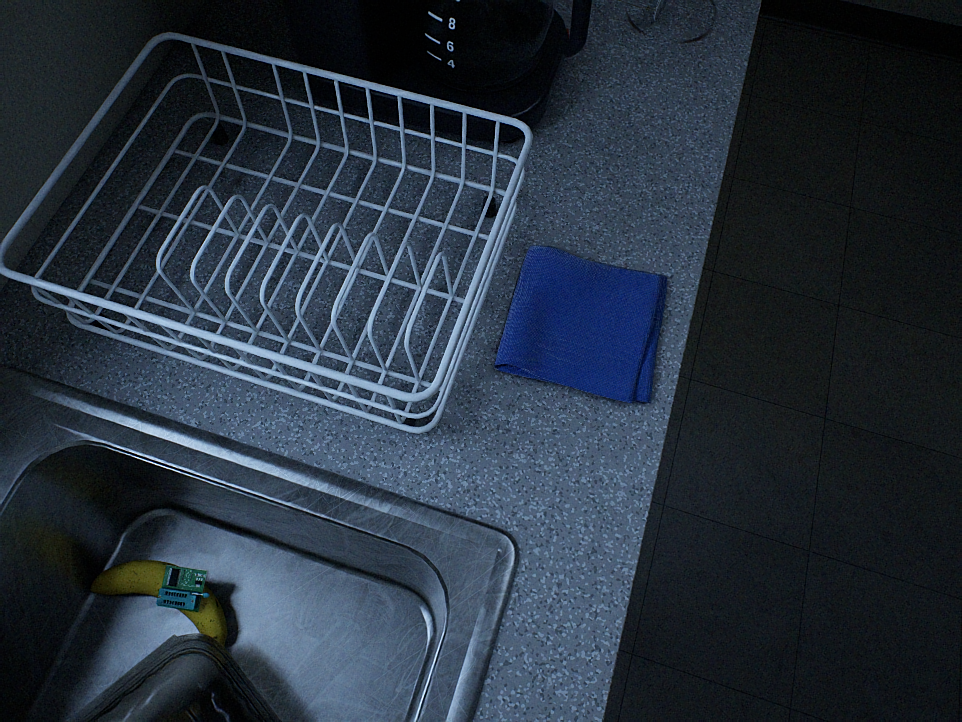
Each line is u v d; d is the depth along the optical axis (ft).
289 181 2.234
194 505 2.269
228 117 2.329
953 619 4.577
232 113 2.441
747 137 6.281
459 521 1.840
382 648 2.235
